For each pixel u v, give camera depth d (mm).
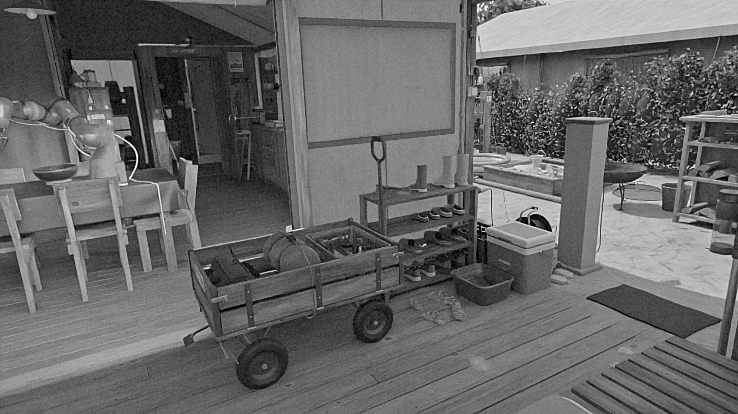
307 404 2186
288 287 2296
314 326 2882
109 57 6765
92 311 3195
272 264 2526
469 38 3557
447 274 3429
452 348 2595
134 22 6930
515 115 8728
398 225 3247
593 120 3213
